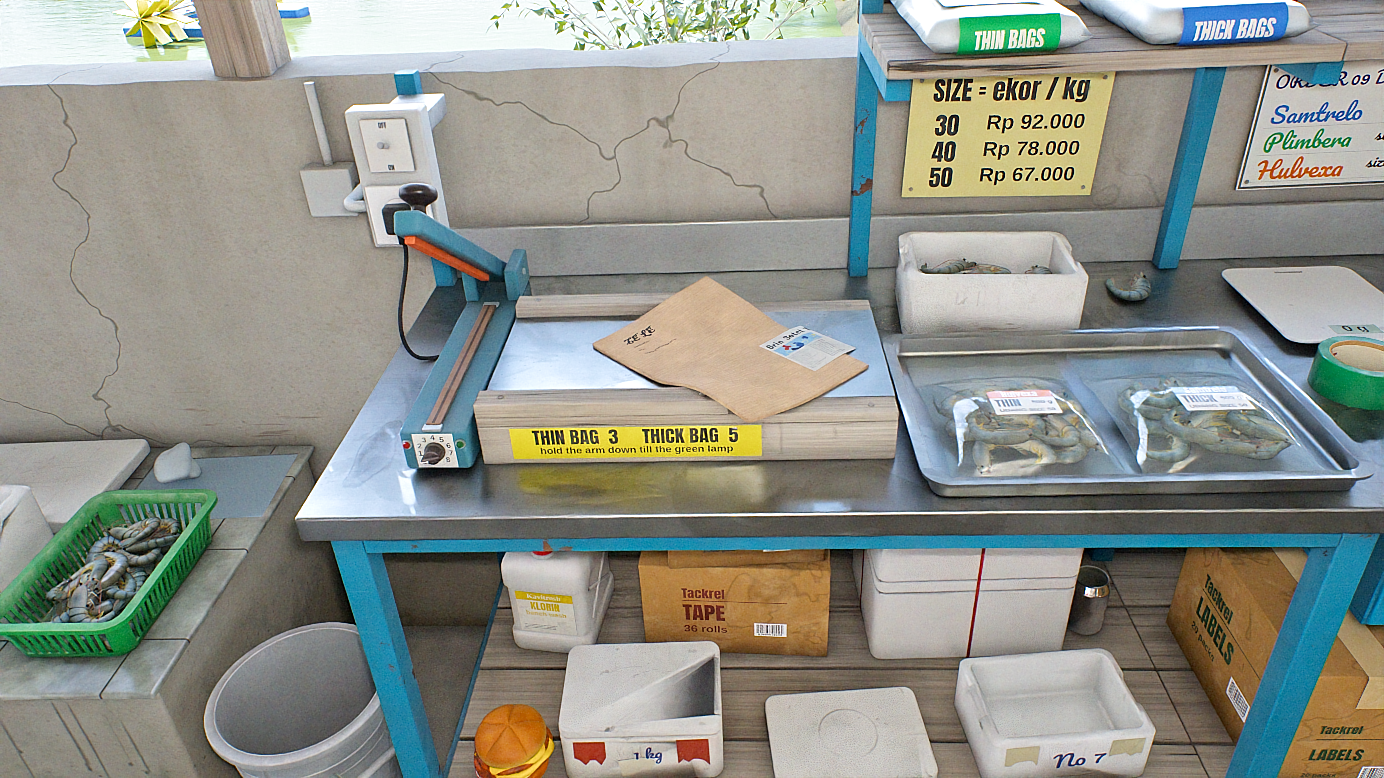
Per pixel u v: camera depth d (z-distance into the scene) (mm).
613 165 1556
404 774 1366
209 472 1802
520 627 1691
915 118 1487
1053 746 1394
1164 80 1453
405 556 2018
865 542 1110
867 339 1251
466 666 2019
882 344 1375
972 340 1322
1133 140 1502
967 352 1331
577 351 1259
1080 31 1097
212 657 1538
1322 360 1203
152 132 1560
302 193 1603
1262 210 1517
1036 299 1326
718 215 1593
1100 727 1504
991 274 1326
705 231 1573
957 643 1638
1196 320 1392
